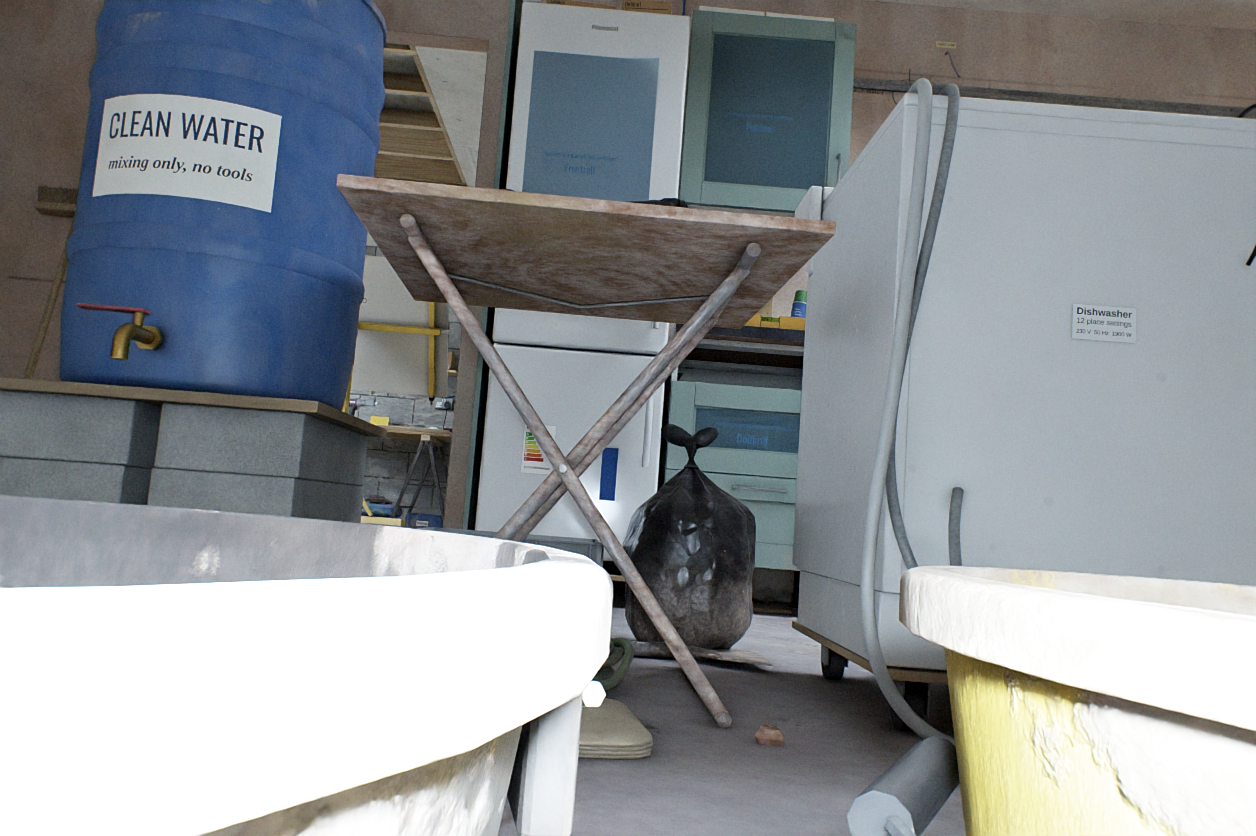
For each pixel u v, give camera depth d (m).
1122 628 0.151
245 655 0.064
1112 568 1.303
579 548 1.945
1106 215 1.357
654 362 1.397
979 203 1.353
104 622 0.057
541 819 0.157
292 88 1.527
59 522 0.292
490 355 1.363
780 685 1.680
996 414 1.321
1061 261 1.347
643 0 3.187
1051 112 1.369
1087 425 1.323
